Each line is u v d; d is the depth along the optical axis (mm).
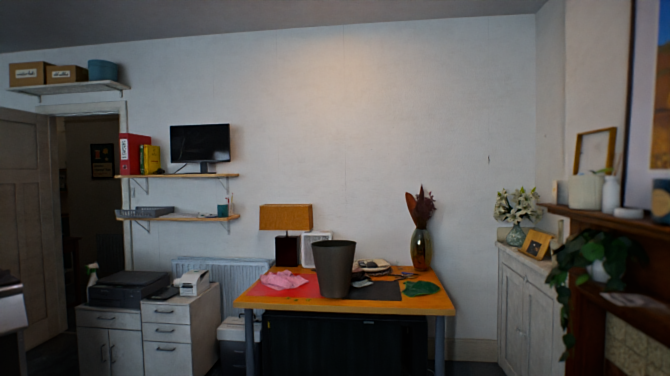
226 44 2654
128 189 2799
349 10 2309
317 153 2602
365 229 2583
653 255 1058
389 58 2504
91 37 2649
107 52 2785
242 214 2699
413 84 2491
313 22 2488
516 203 2408
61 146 5338
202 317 2258
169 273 2802
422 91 2485
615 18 1232
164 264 2804
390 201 2550
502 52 2403
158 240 2801
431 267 2466
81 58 2818
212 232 2738
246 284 2552
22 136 2670
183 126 2563
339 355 1866
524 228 2424
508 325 2297
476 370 2388
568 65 1556
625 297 1022
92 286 2234
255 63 2631
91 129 4321
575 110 1508
